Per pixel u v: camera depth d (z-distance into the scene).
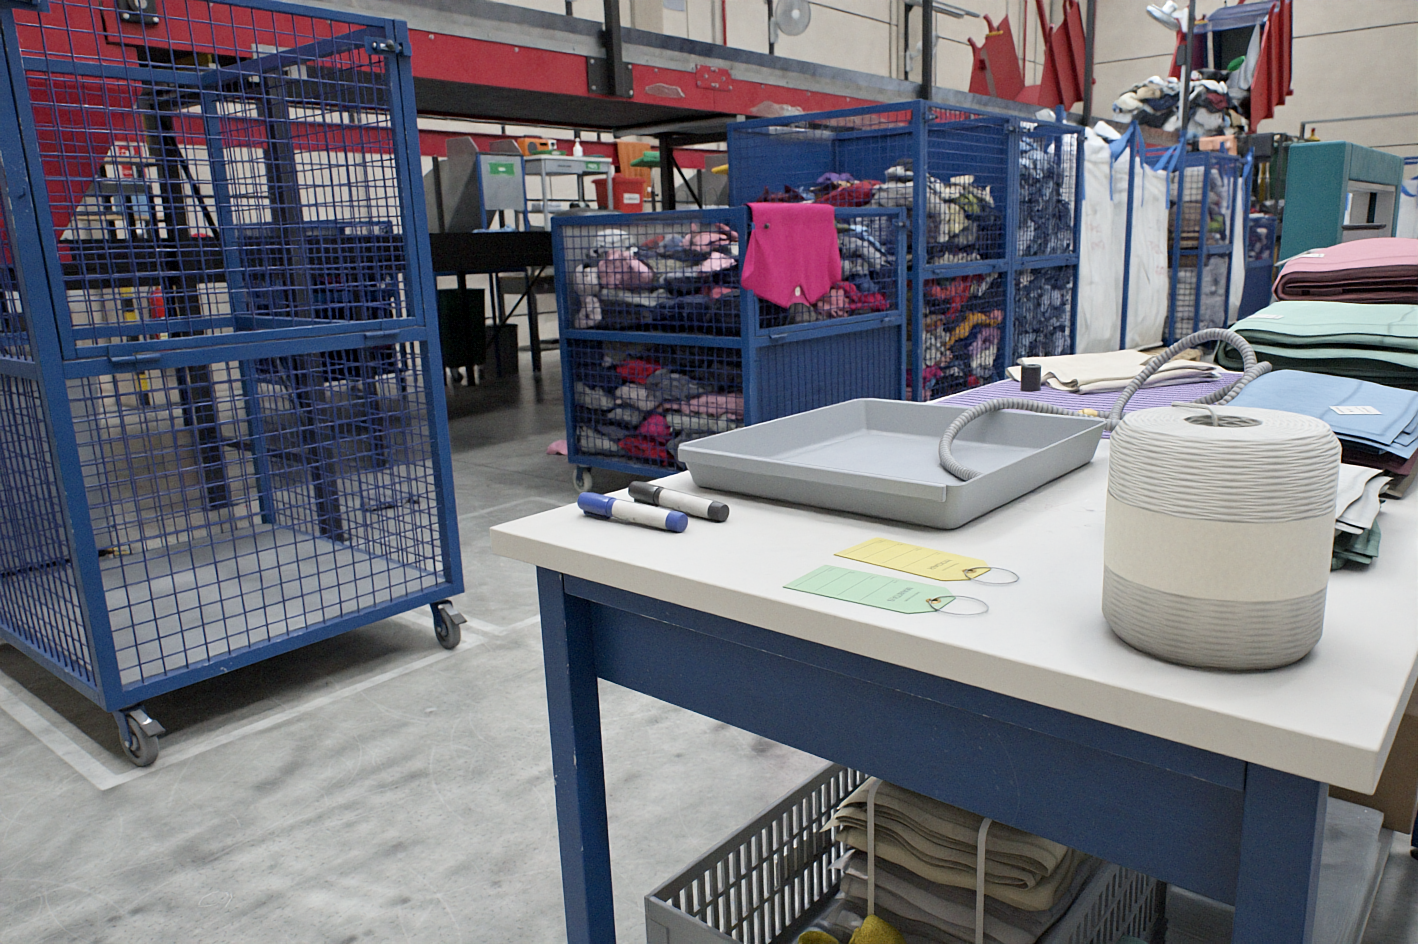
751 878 1.286
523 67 4.577
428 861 1.989
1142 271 7.953
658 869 1.943
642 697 2.675
